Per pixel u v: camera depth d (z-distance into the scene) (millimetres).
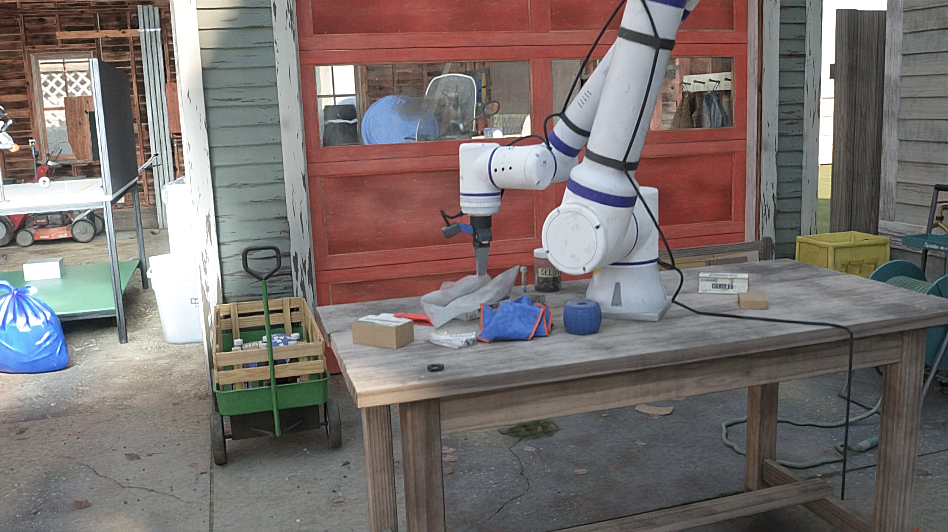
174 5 3611
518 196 4381
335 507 2819
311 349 3124
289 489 2968
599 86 1914
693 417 3489
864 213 4738
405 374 1641
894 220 4591
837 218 4688
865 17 4520
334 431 3231
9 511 2848
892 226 4588
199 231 3806
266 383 3172
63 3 9757
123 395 4052
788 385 3819
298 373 3125
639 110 1729
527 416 1730
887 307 1990
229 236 3871
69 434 3554
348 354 1793
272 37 3777
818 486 2368
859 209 4723
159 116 10071
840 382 3823
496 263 4397
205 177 3774
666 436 3304
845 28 4494
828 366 1935
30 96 9746
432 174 4229
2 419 3764
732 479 2899
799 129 4659
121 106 5717
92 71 4689
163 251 8530
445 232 2029
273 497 2909
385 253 4217
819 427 3315
